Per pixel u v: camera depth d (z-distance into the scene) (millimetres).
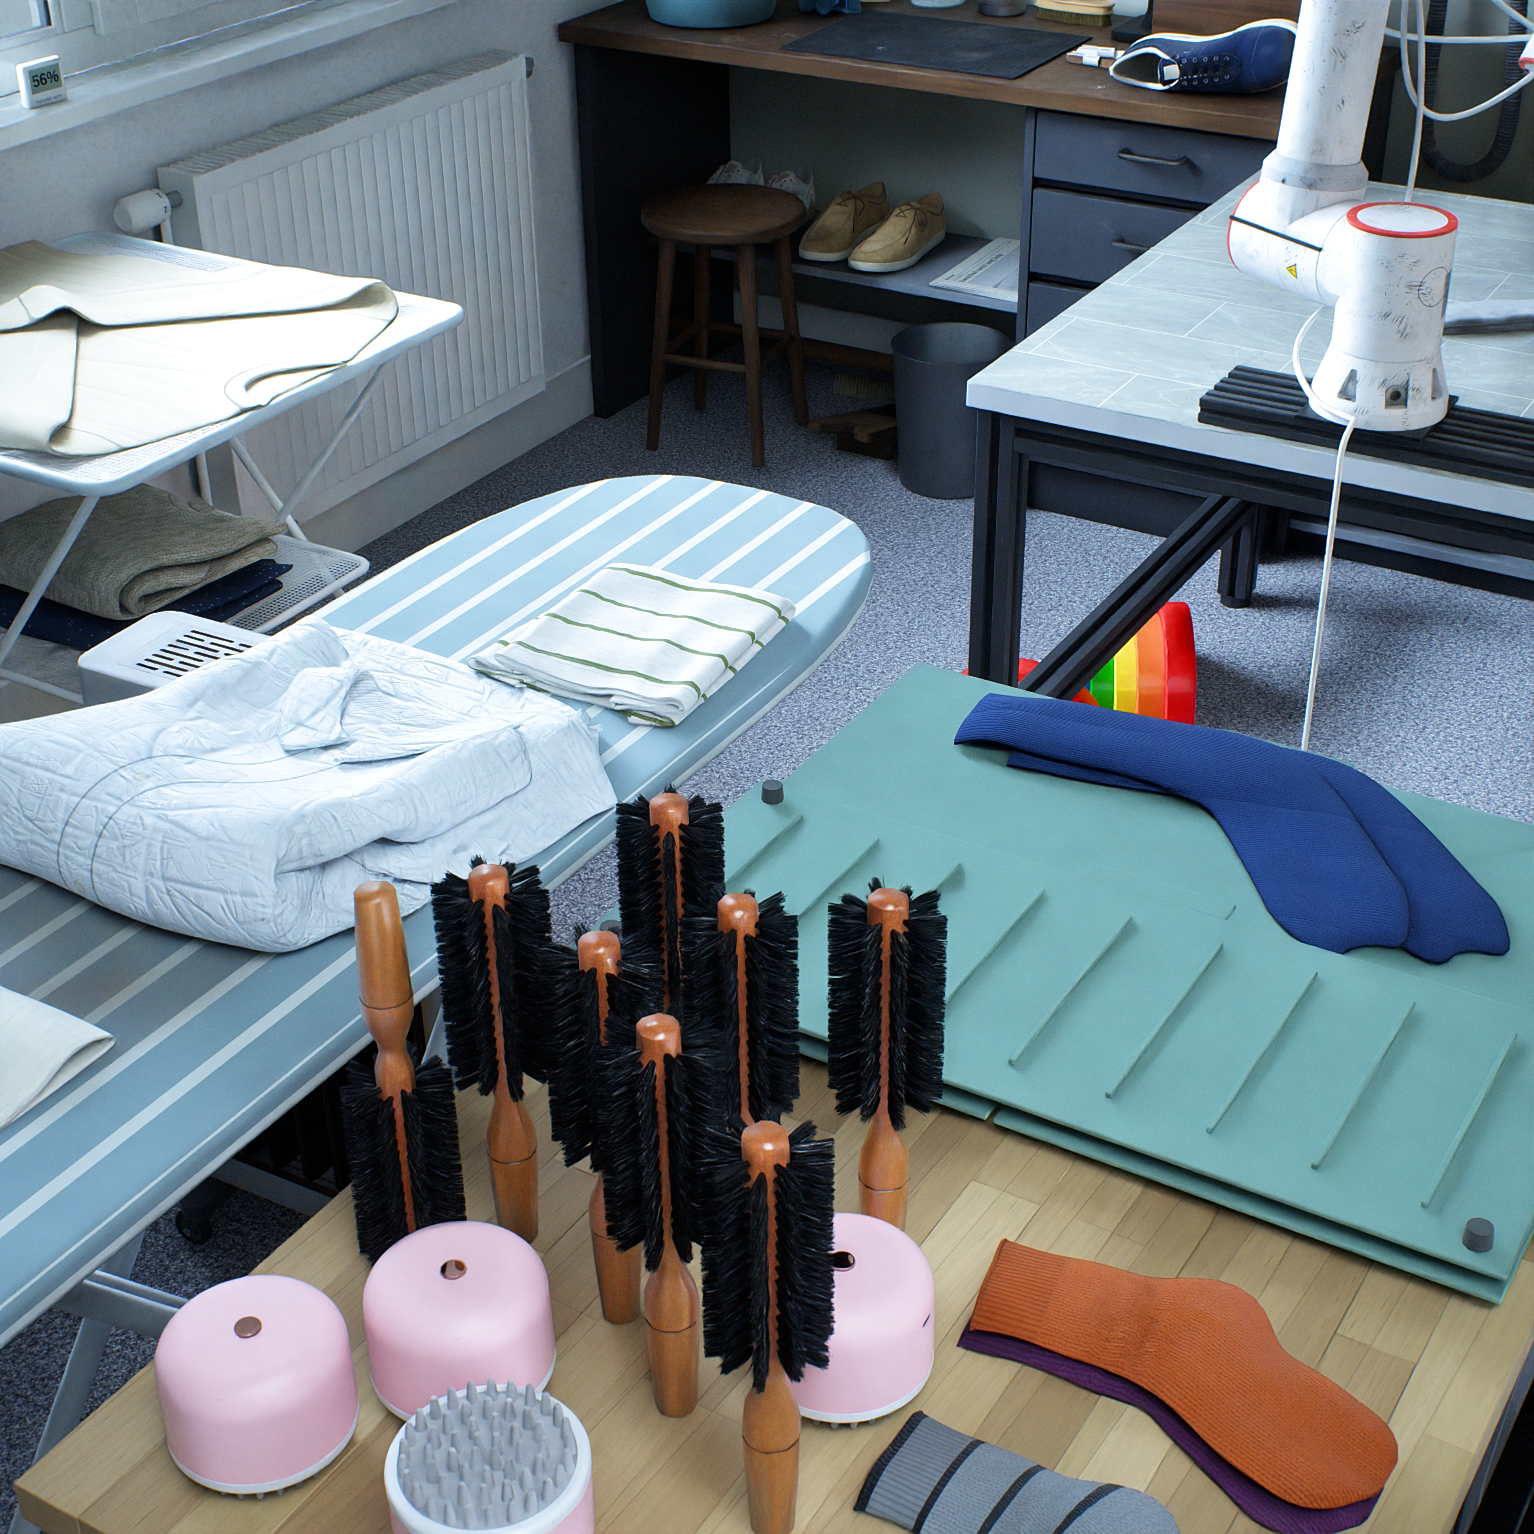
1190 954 1406
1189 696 3402
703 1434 1121
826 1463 1104
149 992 1382
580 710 1597
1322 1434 1092
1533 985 1401
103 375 2730
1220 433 2589
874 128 4465
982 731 1644
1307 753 1630
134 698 1592
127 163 3336
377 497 4014
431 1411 1044
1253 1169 1235
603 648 1716
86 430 2584
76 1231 1202
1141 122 3662
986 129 4342
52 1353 2364
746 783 3316
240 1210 2547
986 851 1508
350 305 2929
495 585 1850
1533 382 2703
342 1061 1354
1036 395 2690
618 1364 1161
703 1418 1130
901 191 4497
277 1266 1226
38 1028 1320
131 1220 1224
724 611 1765
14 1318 1164
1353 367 2487
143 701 1587
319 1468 1086
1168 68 3598
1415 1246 1184
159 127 3371
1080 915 1443
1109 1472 1097
